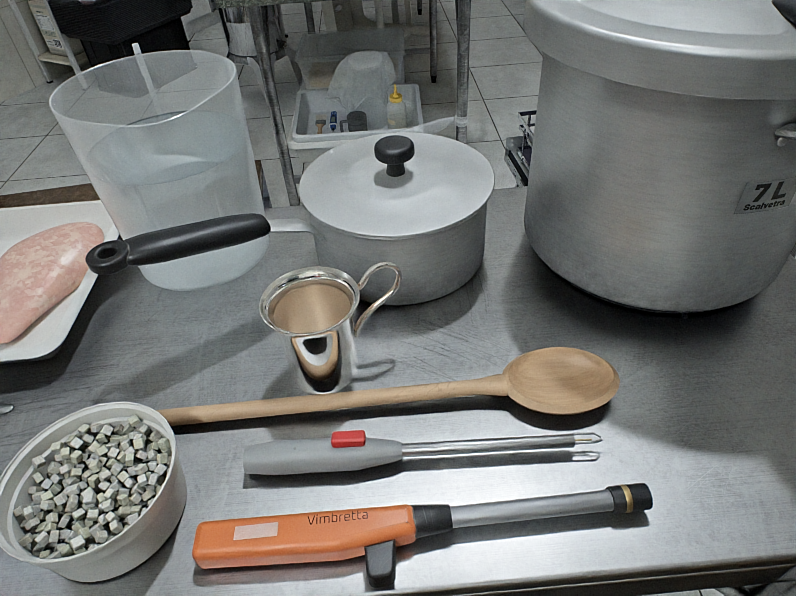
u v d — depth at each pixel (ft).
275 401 1.298
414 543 1.085
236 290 1.674
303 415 1.324
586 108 1.219
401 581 1.035
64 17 9.551
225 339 1.525
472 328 1.504
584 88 1.202
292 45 11.982
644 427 1.248
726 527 1.075
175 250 1.295
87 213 1.913
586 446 1.221
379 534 1.034
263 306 1.255
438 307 1.572
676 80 1.007
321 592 1.028
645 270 1.346
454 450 1.184
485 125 8.696
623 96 1.136
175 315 1.607
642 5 1.107
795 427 1.227
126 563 1.047
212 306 1.627
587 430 1.251
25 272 1.626
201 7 12.739
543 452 1.216
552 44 1.167
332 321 1.429
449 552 1.069
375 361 1.436
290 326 1.385
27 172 8.384
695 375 1.347
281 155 6.410
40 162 8.602
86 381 1.440
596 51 1.074
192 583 1.053
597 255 1.394
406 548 1.079
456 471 1.194
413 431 1.274
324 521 1.052
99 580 1.056
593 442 1.179
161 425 1.166
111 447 1.164
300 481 1.197
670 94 1.077
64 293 1.663
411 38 11.892
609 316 1.509
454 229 1.449
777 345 1.402
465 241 1.509
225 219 1.380
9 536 1.021
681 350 1.407
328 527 1.045
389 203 1.468
